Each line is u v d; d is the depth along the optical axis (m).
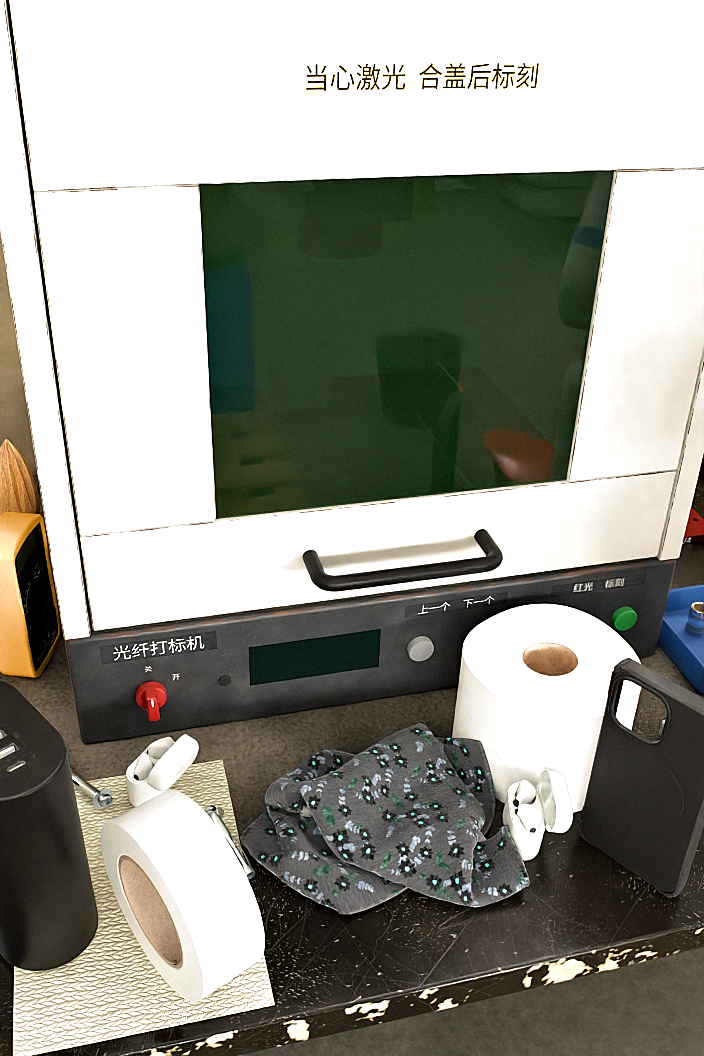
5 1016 0.607
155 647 0.773
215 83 0.574
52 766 0.566
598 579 0.852
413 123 0.614
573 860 0.720
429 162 0.629
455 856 0.686
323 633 0.807
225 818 0.744
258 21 0.562
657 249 0.701
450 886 0.679
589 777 0.743
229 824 0.739
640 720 0.848
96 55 0.551
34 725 0.594
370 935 0.663
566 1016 1.271
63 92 0.556
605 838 0.716
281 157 0.605
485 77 0.609
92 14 0.540
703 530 1.096
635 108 0.643
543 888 0.698
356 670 0.837
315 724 0.836
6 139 0.562
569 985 1.309
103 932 0.657
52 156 0.572
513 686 0.737
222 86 0.576
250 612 0.785
